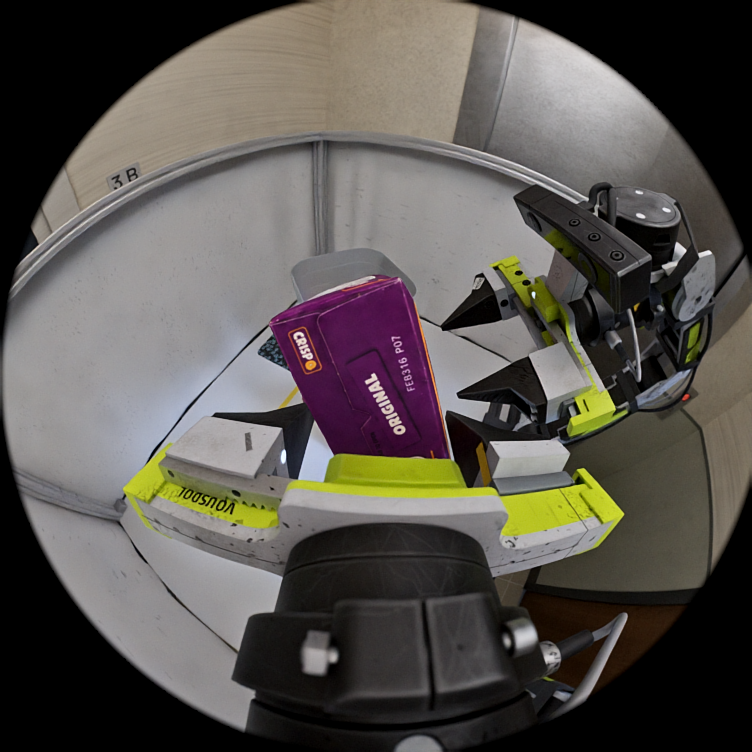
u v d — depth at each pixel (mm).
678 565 265
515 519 67
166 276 362
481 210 492
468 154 381
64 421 209
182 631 205
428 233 605
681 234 260
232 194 402
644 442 670
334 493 50
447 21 154
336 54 294
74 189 112
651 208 72
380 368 113
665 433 574
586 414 119
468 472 108
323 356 109
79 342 222
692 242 60
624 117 167
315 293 617
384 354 111
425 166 467
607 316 131
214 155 281
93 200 159
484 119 341
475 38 173
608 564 588
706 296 85
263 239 563
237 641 267
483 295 207
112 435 339
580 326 146
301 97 372
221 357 625
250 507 63
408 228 624
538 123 309
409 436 130
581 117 236
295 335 104
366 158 502
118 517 340
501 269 223
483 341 787
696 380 390
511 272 213
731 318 210
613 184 309
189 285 428
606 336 141
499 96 291
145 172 221
